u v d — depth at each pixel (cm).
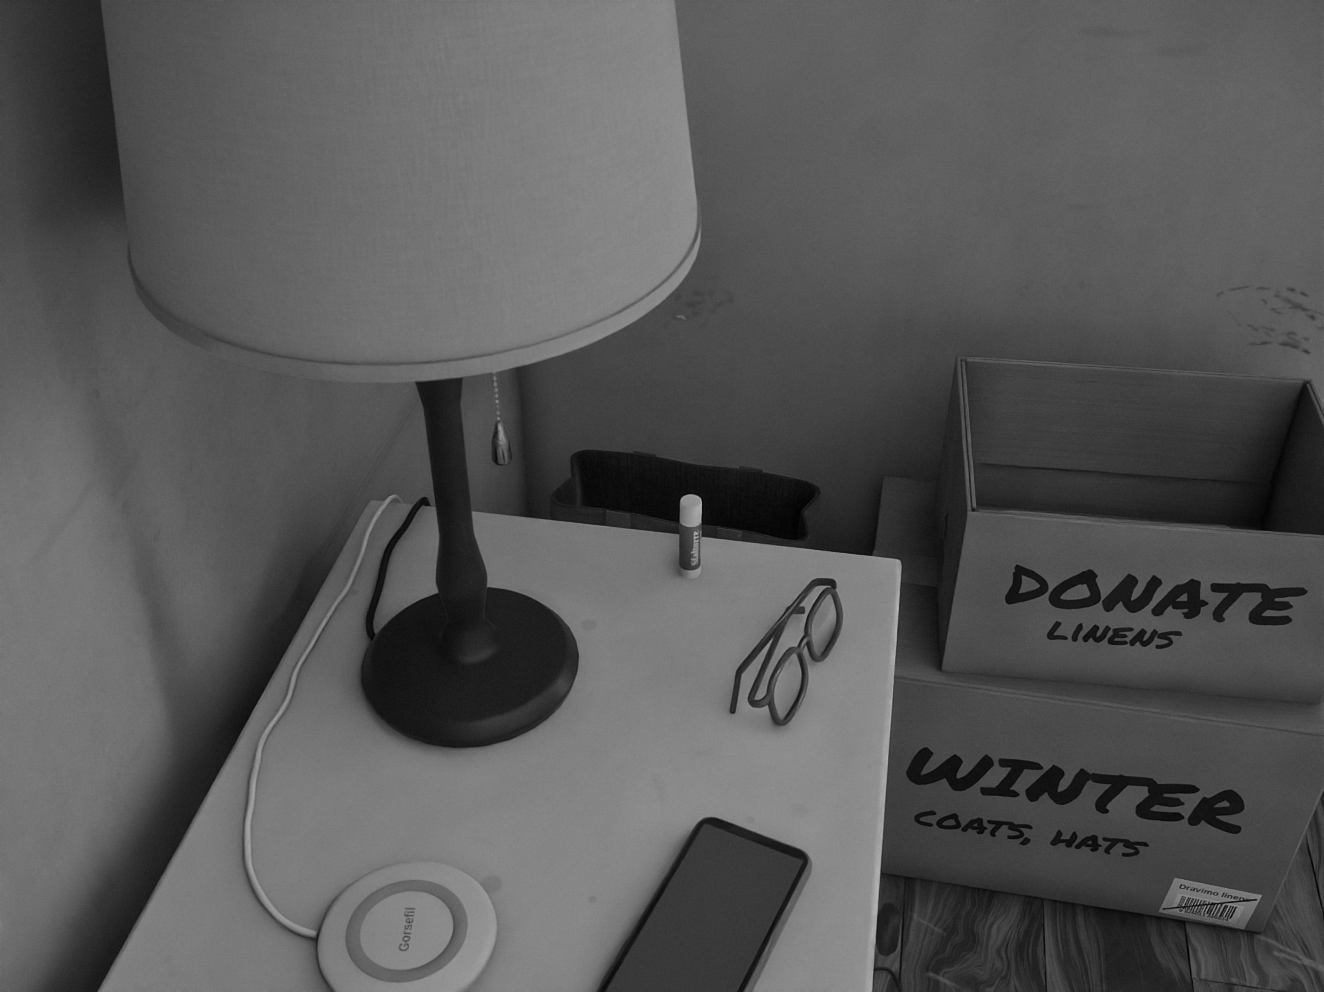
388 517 111.6
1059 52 139.4
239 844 86.7
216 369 94.4
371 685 95.0
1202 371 157.6
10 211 70.6
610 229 66.9
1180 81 139.1
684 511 102.3
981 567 133.5
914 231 153.5
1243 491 156.5
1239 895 151.5
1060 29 138.1
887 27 140.8
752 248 158.1
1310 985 149.8
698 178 154.1
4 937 77.1
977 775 148.2
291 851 86.3
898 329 161.0
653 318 165.8
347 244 62.5
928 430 168.5
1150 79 139.5
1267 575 130.0
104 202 78.9
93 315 79.0
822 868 85.3
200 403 92.7
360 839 87.0
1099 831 149.7
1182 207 146.7
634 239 68.4
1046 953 152.7
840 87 145.3
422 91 59.3
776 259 158.4
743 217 156.0
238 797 89.6
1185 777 142.7
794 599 104.2
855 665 98.8
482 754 92.4
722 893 82.5
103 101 77.7
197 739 97.6
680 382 170.5
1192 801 144.5
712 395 170.9
